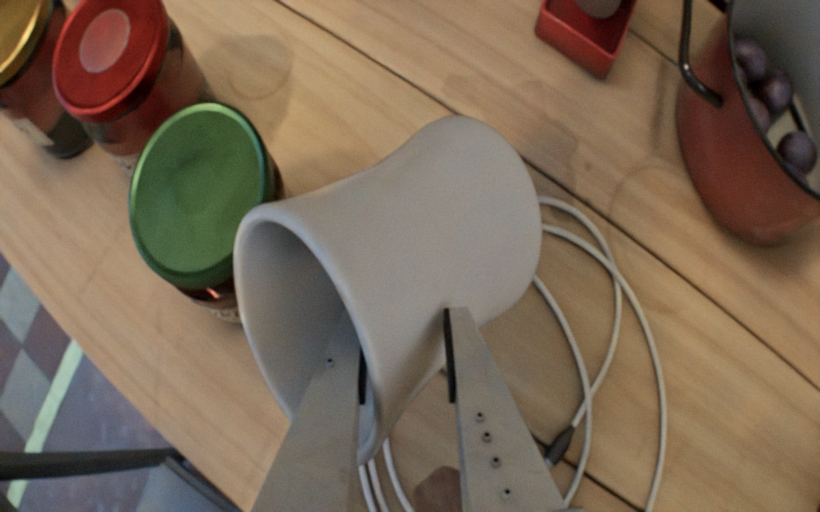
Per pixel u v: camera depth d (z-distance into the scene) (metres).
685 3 0.330
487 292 0.217
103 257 0.375
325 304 0.243
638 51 0.413
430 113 0.399
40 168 0.393
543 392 0.353
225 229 0.256
